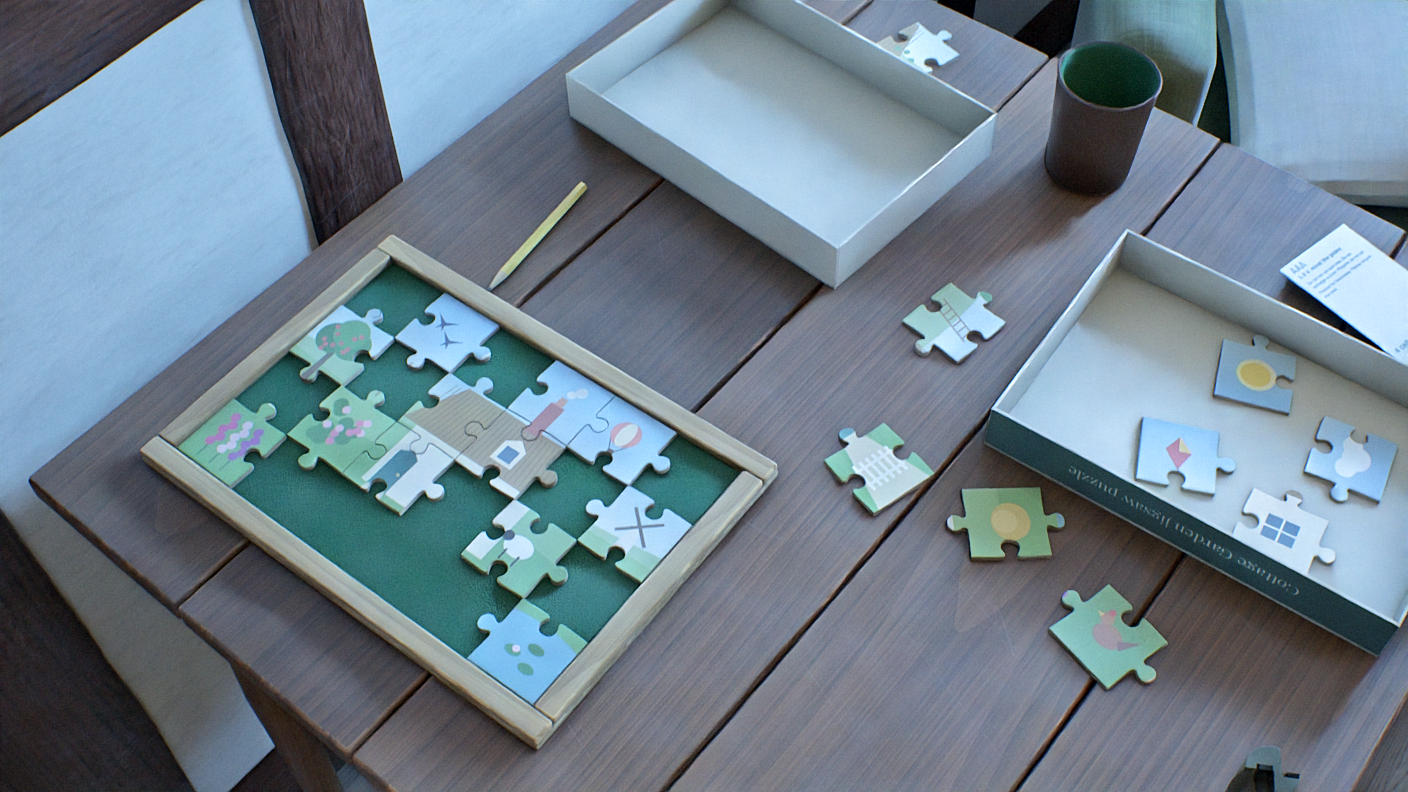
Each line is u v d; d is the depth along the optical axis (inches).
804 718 34.86
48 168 36.72
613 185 45.10
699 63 48.19
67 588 45.13
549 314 42.15
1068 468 37.94
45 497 38.85
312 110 42.88
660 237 43.83
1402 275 42.06
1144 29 52.40
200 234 42.12
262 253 44.58
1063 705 34.97
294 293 42.71
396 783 34.00
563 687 34.82
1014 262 43.15
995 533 37.59
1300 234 43.73
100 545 37.99
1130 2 53.05
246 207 43.05
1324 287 41.81
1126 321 41.70
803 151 45.76
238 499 37.97
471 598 36.55
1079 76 44.07
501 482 38.35
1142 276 42.56
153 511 38.39
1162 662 35.59
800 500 38.42
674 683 35.43
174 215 40.95
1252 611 36.37
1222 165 45.43
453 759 34.34
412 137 47.39
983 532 37.61
